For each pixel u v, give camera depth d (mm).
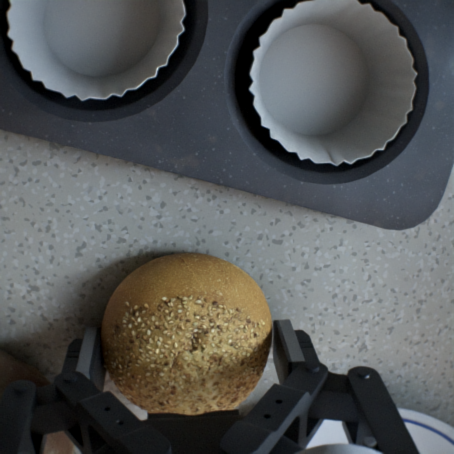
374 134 236
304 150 232
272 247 267
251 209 262
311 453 86
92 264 259
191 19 220
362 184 237
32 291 259
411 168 238
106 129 220
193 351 236
